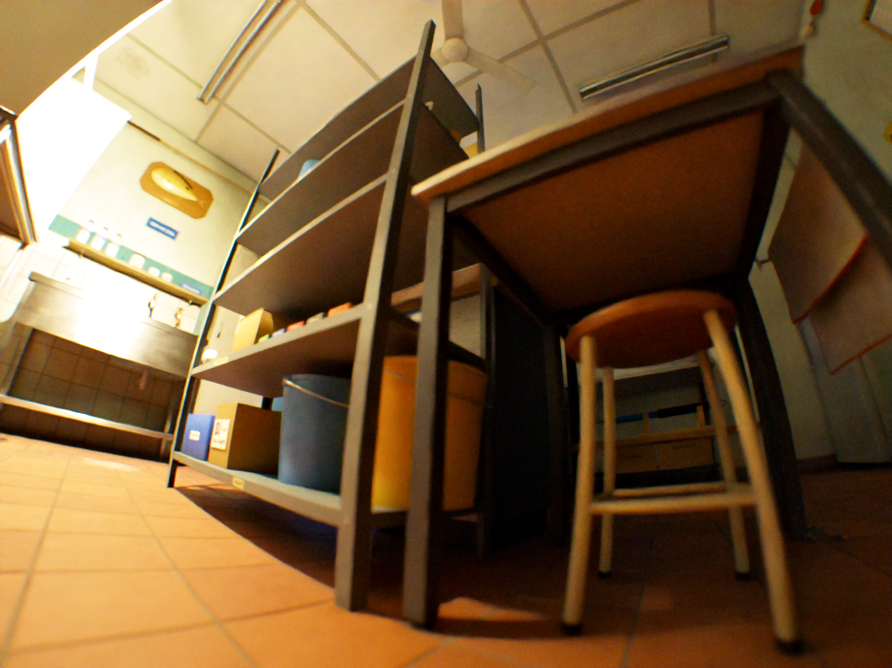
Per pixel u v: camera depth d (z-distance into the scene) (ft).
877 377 3.729
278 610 1.124
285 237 4.835
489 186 1.862
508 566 2.080
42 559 0.875
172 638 0.728
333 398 2.547
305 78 7.244
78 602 0.720
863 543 1.219
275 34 6.038
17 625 0.514
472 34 6.293
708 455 5.396
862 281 1.158
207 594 1.101
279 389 4.173
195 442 3.271
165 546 1.508
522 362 3.699
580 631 1.054
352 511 1.441
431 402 1.523
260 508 3.416
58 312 4.218
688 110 1.261
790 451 1.819
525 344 3.888
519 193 2.025
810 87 5.031
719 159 1.545
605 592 1.454
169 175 7.764
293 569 1.678
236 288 4.003
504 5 5.610
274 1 5.240
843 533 1.459
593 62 6.599
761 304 6.809
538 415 3.823
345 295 4.125
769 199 1.549
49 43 1.768
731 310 1.324
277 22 5.786
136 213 7.060
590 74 6.908
